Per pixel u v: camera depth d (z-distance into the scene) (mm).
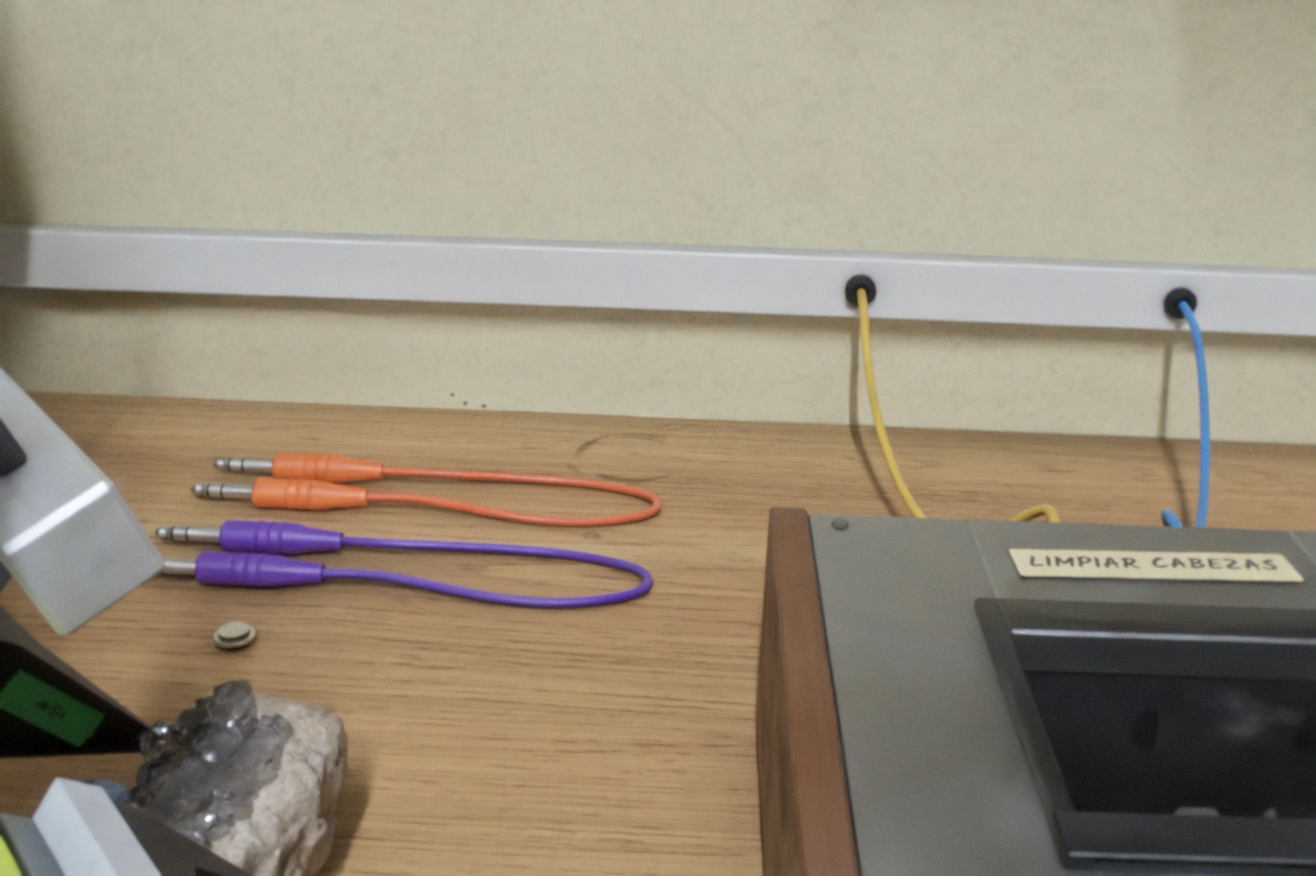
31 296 707
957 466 659
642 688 478
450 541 562
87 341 716
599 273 666
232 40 645
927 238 665
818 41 629
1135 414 696
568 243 669
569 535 584
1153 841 272
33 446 274
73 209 686
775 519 412
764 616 424
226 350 713
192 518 592
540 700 470
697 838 405
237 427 686
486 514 592
